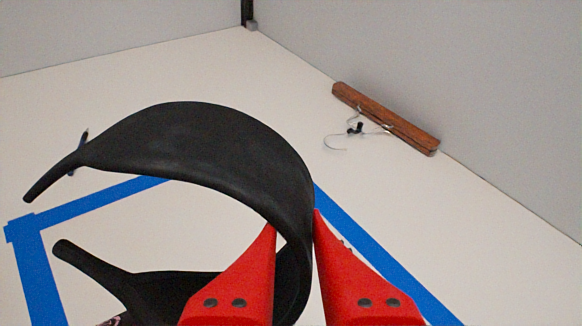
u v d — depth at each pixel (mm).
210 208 644
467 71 700
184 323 106
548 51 578
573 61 556
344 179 723
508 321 528
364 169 749
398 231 637
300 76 1008
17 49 890
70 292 512
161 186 673
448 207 688
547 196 662
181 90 914
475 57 677
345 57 944
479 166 752
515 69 629
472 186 735
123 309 501
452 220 665
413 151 804
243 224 624
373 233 630
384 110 857
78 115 810
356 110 905
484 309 540
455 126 763
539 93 612
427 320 522
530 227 666
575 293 570
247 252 149
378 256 596
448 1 679
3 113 797
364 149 796
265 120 847
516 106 650
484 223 665
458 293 557
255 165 193
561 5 542
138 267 550
